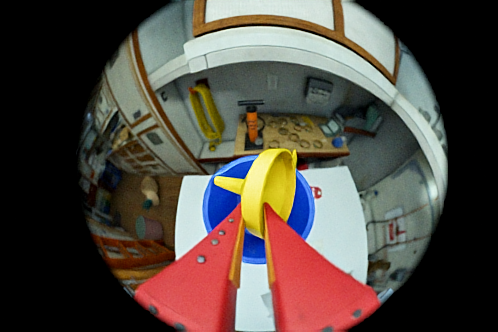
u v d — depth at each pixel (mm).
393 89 133
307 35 117
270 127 719
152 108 351
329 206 454
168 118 502
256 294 227
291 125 737
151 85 258
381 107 507
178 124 624
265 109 805
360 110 667
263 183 64
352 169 1119
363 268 205
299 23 89
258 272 299
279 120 768
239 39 136
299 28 106
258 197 62
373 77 152
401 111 151
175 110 559
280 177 138
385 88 158
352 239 336
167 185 1230
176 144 648
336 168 575
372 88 192
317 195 489
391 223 322
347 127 652
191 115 759
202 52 146
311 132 702
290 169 132
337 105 723
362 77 175
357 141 990
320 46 138
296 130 701
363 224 367
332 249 331
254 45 156
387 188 466
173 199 1123
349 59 141
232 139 1076
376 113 498
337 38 97
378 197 560
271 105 774
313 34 119
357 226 370
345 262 271
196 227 397
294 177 134
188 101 639
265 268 311
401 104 135
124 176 1223
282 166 132
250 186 67
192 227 394
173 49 267
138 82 173
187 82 503
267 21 94
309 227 191
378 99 508
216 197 268
